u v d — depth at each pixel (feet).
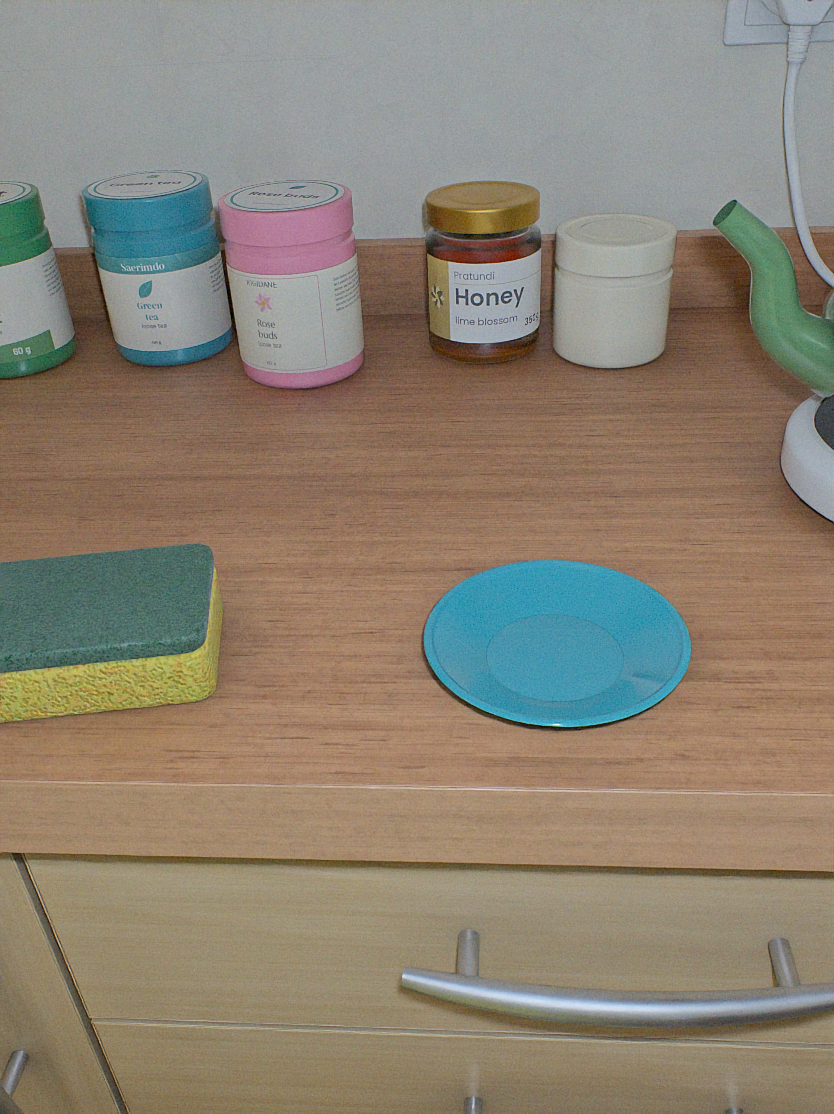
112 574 1.284
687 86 2.097
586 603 1.316
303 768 1.127
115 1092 1.704
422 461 1.719
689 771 1.096
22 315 2.044
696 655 1.258
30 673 1.172
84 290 2.336
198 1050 1.593
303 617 1.363
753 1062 1.508
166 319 2.055
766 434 1.741
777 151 2.157
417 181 2.243
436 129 2.178
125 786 1.123
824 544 1.450
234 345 2.208
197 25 2.093
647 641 1.237
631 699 1.136
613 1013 1.257
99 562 1.309
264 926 1.395
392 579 1.428
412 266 2.253
